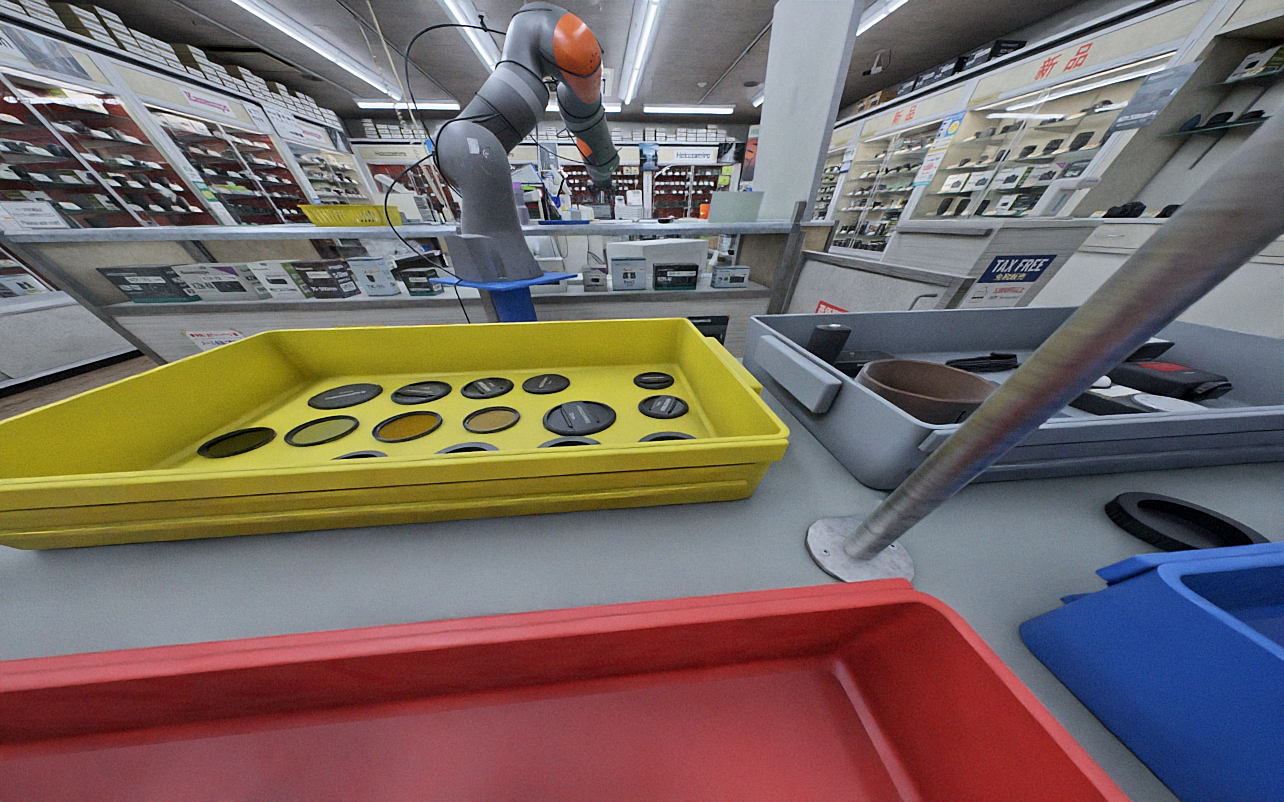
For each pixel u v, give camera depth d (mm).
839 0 951
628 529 230
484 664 117
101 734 134
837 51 989
